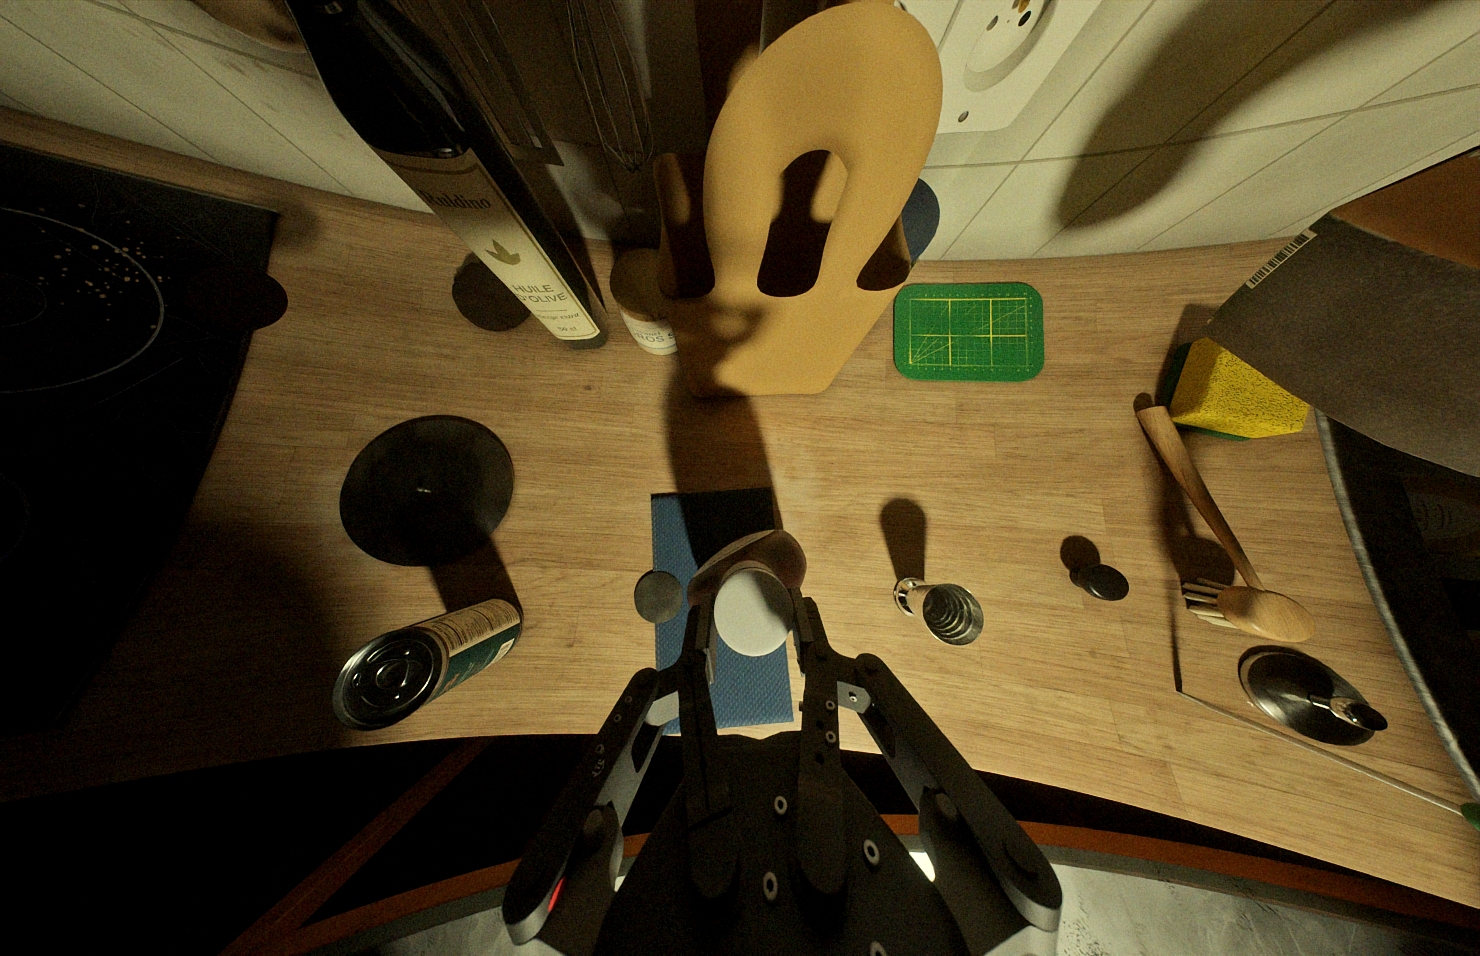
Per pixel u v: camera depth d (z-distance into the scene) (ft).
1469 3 1.042
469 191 0.806
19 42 1.314
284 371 1.408
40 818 3.846
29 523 1.306
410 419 1.388
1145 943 1.266
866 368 1.453
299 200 1.511
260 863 3.764
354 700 0.945
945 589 1.186
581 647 1.266
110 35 1.228
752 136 0.476
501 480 1.325
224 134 1.403
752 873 0.305
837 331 0.953
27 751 1.234
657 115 1.081
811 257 1.137
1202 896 1.288
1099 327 1.489
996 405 1.435
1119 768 1.247
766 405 1.422
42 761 1.230
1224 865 1.372
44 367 1.377
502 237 0.909
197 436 1.350
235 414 1.380
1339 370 0.769
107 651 1.263
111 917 3.744
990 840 0.314
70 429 1.349
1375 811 1.258
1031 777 1.234
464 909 1.251
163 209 1.469
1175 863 1.349
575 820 0.344
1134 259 1.532
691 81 1.007
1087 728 1.260
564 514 1.339
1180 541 1.361
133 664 1.262
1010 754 1.241
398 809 1.699
